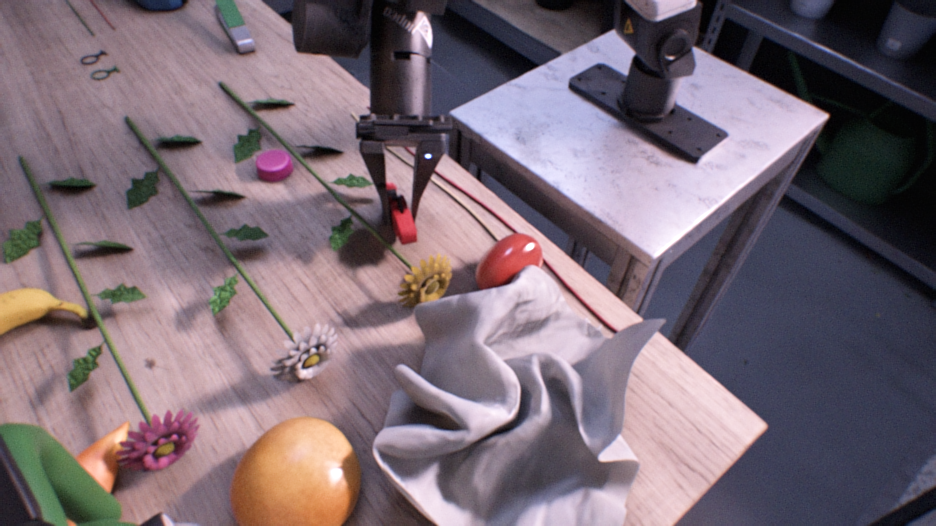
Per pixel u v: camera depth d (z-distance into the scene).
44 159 0.697
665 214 0.632
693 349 1.617
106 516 0.326
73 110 0.759
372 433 0.492
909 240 1.762
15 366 0.521
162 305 0.568
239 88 0.797
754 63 2.192
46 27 0.888
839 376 1.573
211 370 0.525
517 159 0.683
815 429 1.474
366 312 0.569
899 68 1.585
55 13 0.916
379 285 0.590
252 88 0.797
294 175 0.689
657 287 1.751
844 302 1.733
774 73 2.151
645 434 0.497
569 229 0.675
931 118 1.508
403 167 0.703
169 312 0.563
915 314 1.711
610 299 0.587
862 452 1.437
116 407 0.500
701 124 0.719
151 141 0.722
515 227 0.645
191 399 0.507
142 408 0.468
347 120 0.757
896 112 1.892
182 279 0.589
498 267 0.554
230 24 0.850
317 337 0.497
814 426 1.479
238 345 0.542
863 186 1.822
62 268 0.593
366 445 0.485
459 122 0.731
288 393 0.513
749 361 1.596
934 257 1.721
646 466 0.480
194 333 0.549
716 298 1.011
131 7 0.931
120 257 0.604
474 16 2.385
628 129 0.724
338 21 0.502
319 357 0.506
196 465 0.470
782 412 1.502
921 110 1.518
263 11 0.930
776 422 1.484
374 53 0.540
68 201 0.654
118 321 0.555
